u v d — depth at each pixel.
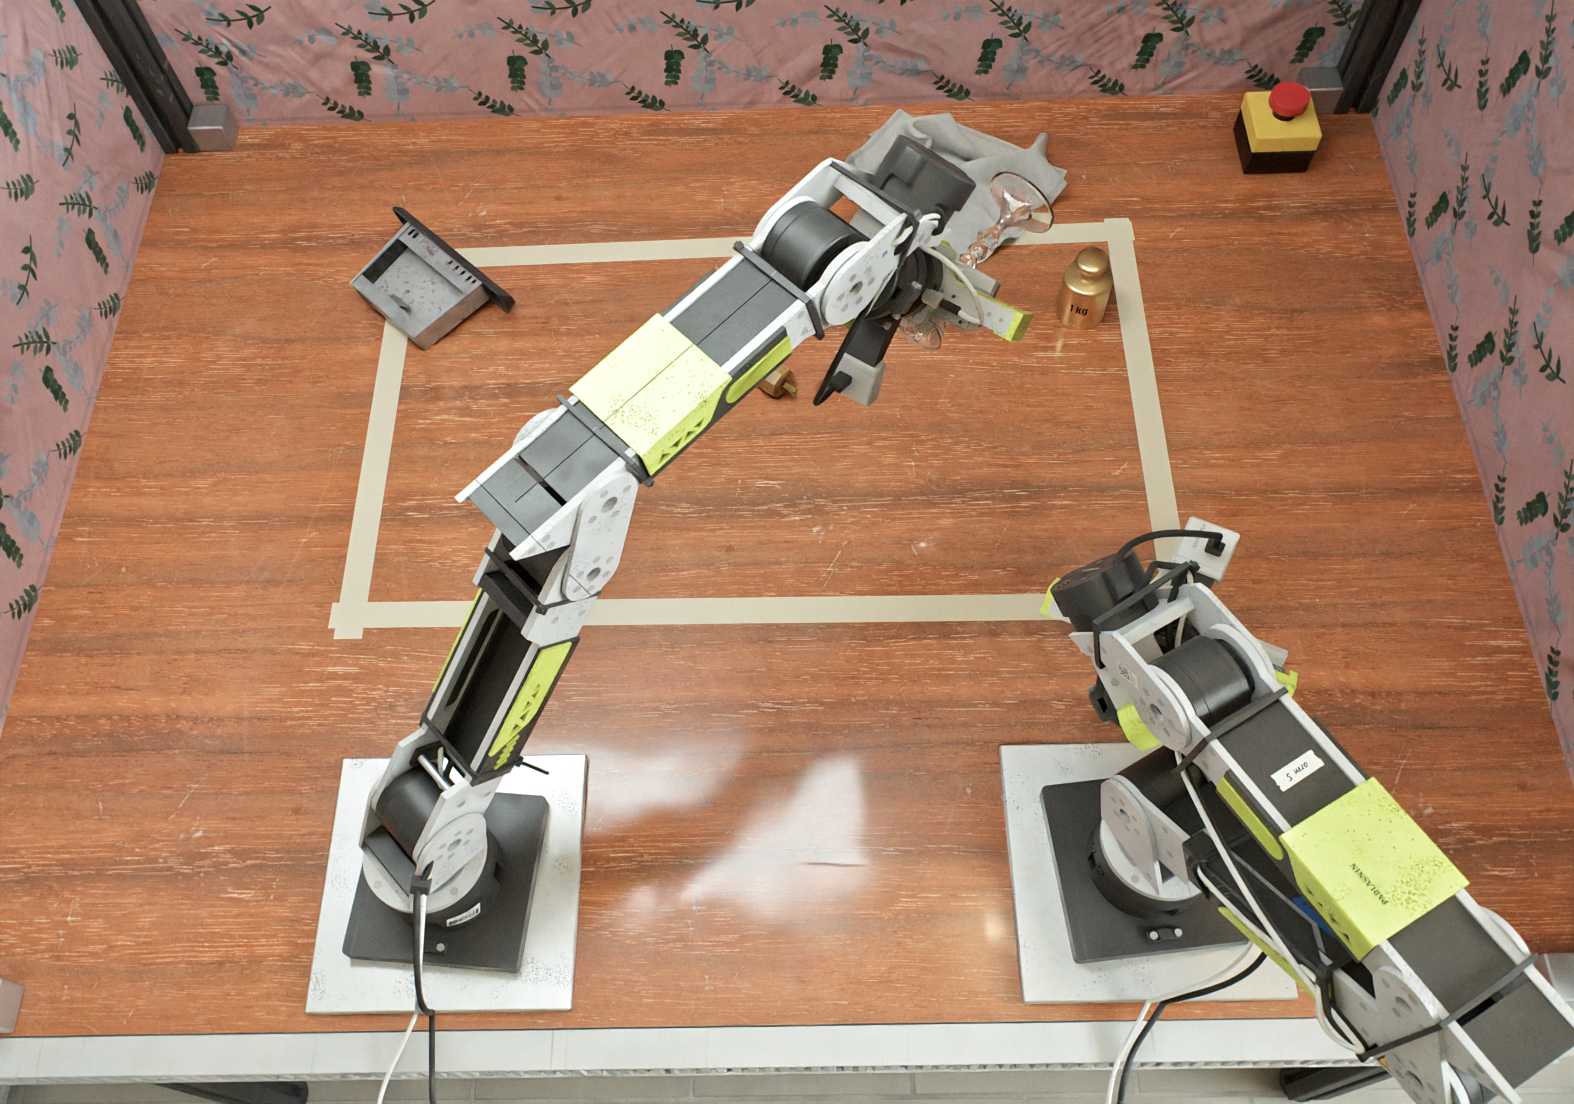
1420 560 1.211
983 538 1.238
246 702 1.187
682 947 1.071
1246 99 1.419
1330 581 1.204
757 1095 1.690
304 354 1.369
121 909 1.103
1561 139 1.101
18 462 1.217
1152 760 0.961
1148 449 1.277
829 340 1.352
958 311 0.939
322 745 1.165
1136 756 1.124
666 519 1.260
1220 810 0.915
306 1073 1.040
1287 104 1.376
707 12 1.393
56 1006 1.068
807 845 1.107
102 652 1.216
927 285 0.945
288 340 1.378
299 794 1.144
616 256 1.415
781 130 1.493
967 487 1.265
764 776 1.137
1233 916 0.872
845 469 1.279
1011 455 1.280
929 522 1.248
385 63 1.448
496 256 1.421
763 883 1.093
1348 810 0.762
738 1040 1.039
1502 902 1.065
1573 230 1.087
